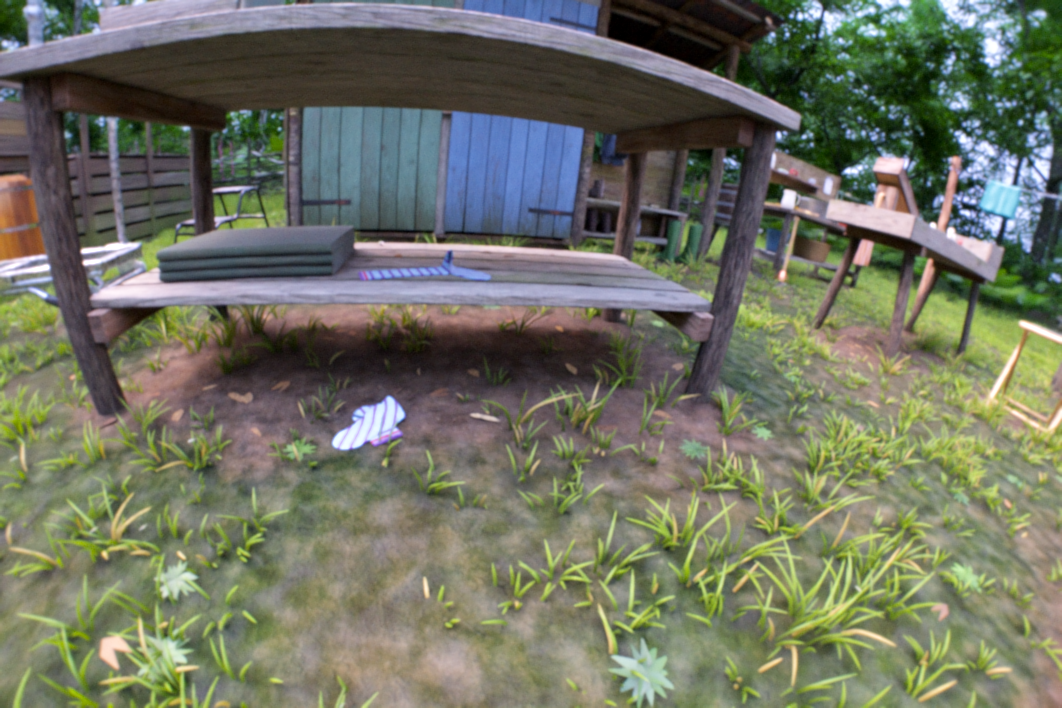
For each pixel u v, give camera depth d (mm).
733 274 789
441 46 503
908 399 1048
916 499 573
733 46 2382
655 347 1247
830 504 561
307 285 655
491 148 2323
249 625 301
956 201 6755
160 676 208
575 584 440
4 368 522
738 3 2020
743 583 438
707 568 466
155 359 760
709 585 432
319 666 286
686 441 759
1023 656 221
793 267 4559
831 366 1271
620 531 530
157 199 2568
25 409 444
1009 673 210
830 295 1654
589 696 302
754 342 1417
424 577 412
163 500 410
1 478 297
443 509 536
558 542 504
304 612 339
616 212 3464
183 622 270
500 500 570
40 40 361
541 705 291
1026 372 1692
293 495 500
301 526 452
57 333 761
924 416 909
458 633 359
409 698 279
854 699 255
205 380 727
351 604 366
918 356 1590
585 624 386
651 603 415
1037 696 171
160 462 474
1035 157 6068
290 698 245
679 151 3259
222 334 891
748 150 697
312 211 2182
